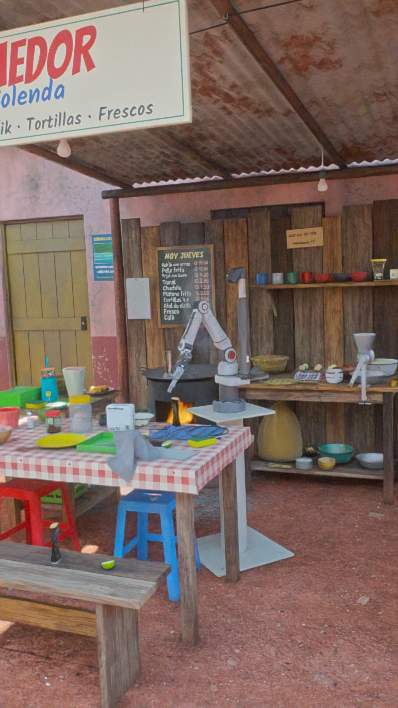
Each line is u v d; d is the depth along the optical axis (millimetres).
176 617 2866
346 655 2540
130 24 1873
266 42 2706
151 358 5286
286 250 4775
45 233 5880
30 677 2481
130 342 5337
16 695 2380
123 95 1908
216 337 3324
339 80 3143
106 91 1926
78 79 1955
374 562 3308
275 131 3967
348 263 4625
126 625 2369
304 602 2948
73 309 5872
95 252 5632
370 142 4195
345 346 4705
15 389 3924
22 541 3747
